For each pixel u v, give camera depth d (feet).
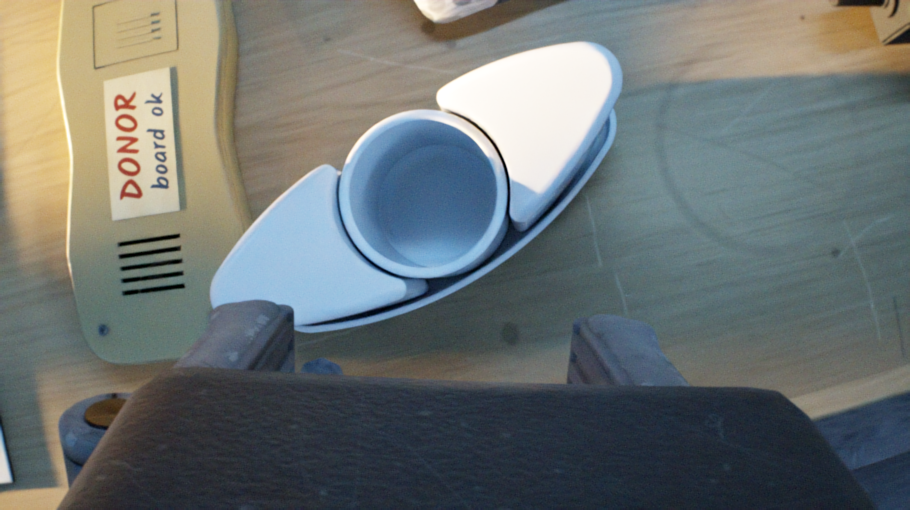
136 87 0.950
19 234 1.027
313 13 0.987
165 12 0.949
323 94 0.985
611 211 0.949
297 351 0.985
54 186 1.022
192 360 0.401
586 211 0.952
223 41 0.944
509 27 0.963
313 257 0.734
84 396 1.015
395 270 0.768
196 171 0.942
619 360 0.424
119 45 0.953
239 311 0.452
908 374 0.908
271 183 0.990
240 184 0.975
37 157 1.025
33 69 1.028
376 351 0.976
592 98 0.684
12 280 1.027
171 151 0.944
